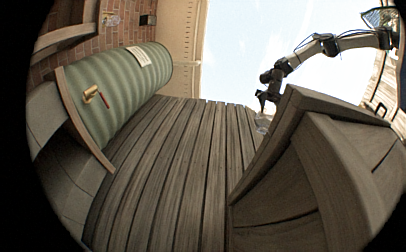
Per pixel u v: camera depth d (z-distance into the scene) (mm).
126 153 561
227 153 741
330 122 93
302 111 112
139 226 244
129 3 626
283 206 104
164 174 531
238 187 283
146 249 155
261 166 175
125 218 243
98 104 303
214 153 724
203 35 1483
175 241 243
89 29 189
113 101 394
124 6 586
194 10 1201
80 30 142
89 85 258
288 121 124
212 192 500
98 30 236
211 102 1289
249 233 154
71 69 172
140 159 573
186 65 1513
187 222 341
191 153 712
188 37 1429
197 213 391
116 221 202
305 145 98
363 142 73
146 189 425
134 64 541
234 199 297
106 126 357
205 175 583
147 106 1042
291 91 125
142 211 317
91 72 268
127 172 460
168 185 483
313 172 76
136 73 558
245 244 145
